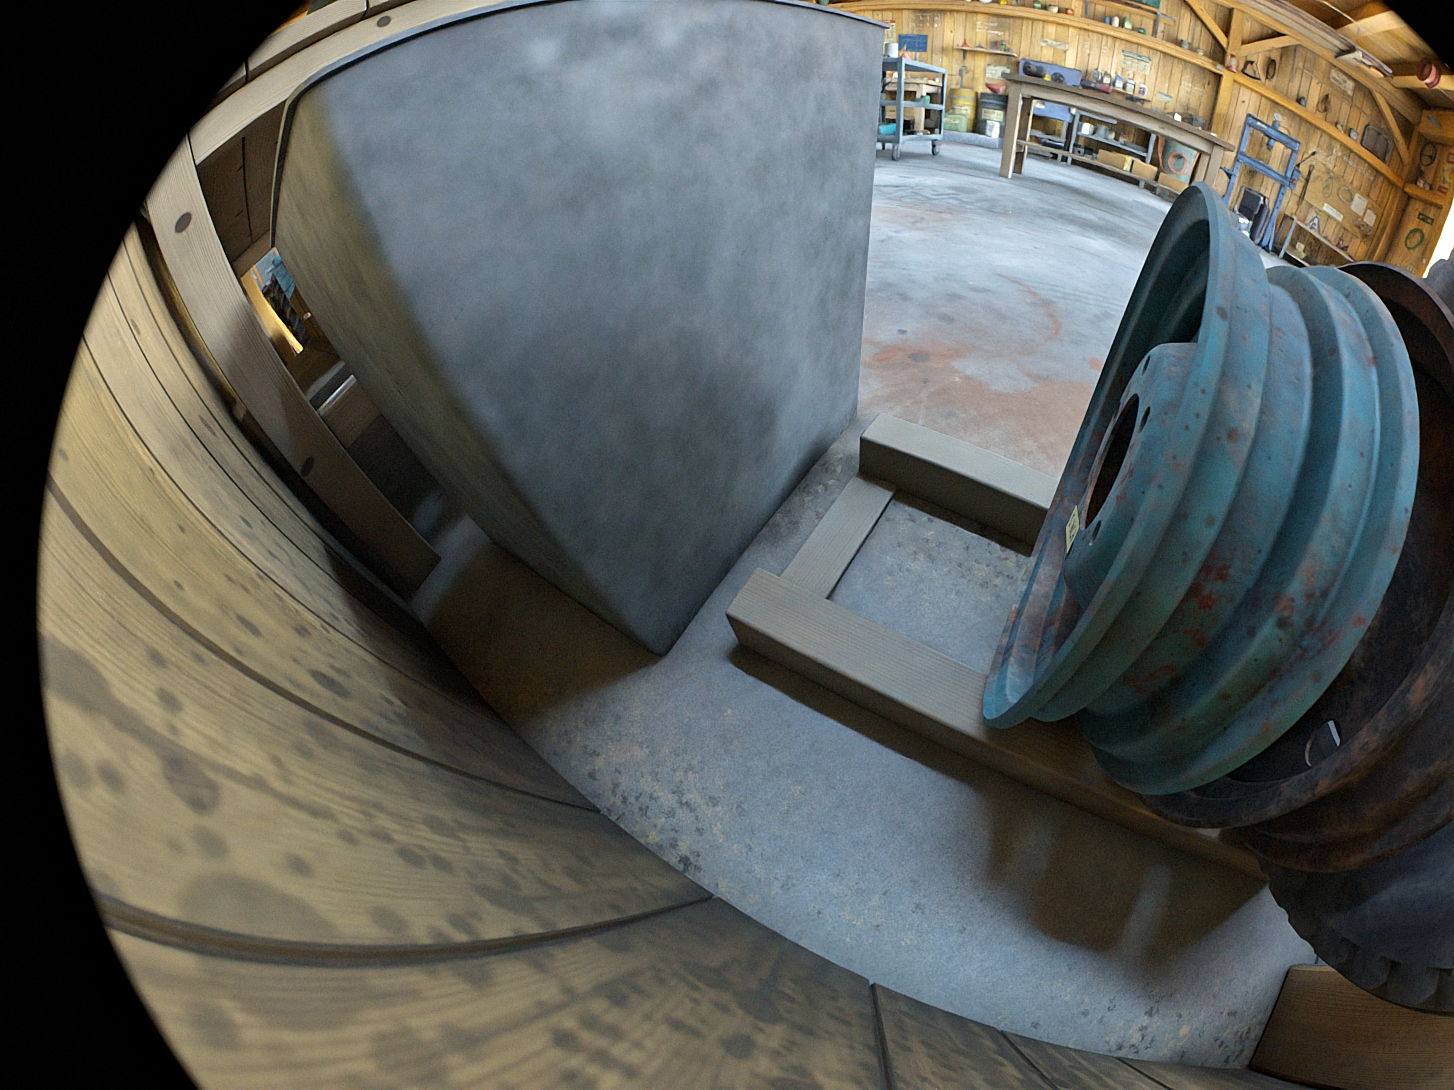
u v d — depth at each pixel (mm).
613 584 353
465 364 159
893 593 523
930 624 503
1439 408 94
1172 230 209
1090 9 1615
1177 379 196
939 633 498
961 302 907
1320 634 116
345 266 91
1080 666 187
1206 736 172
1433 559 106
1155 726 195
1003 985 317
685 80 145
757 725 450
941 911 358
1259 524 136
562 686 468
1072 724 373
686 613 486
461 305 139
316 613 184
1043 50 2455
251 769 54
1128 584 139
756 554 552
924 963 333
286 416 241
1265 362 107
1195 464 126
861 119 288
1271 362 122
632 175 172
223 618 73
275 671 99
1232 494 123
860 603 517
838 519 562
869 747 438
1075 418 691
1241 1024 240
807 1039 165
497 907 126
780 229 309
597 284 204
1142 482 209
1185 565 140
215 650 61
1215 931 311
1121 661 173
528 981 96
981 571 537
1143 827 356
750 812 407
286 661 113
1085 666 186
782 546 557
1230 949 295
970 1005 309
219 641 65
